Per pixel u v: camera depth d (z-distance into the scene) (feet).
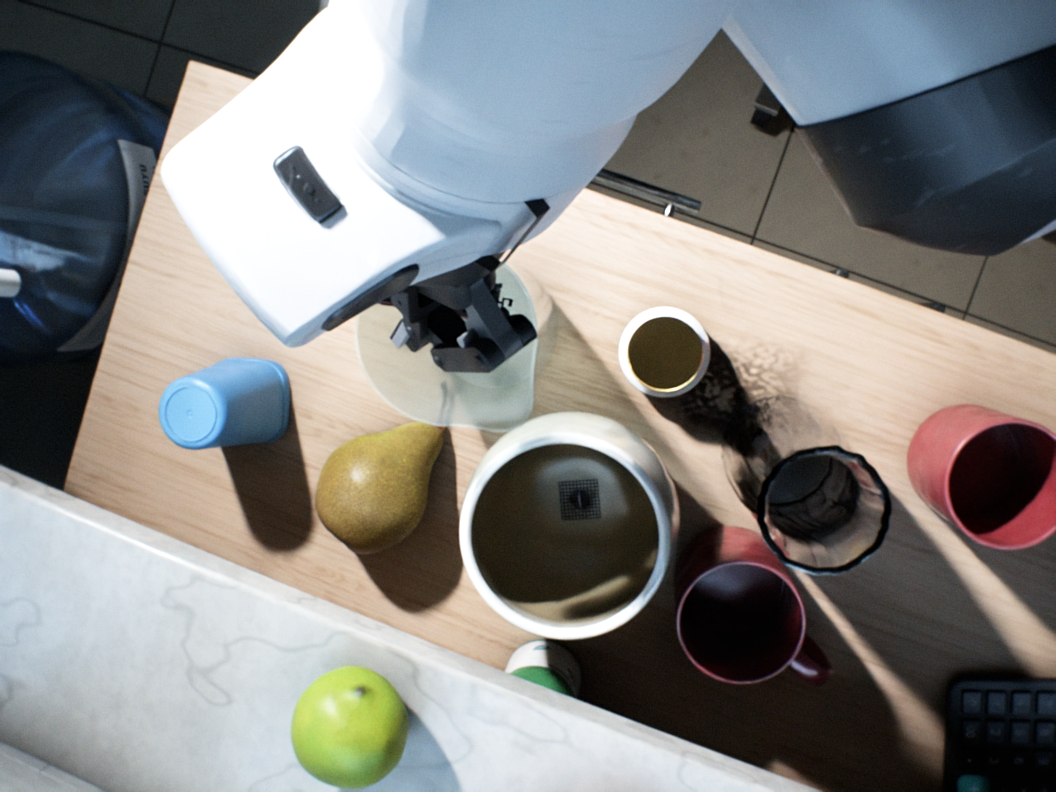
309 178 0.860
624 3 0.564
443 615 2.426
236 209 0.862
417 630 2.438
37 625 2.041
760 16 0.774
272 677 1.973
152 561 1.990
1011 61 0.670
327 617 1.958
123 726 2.031
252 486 2.469
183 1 5.106
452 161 0.795
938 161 0.720
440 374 2.380
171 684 2.007
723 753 2.355
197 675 1.996
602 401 2.330
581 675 2.389
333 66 0.812
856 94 0.746
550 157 0.796
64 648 2.036
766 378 2.273
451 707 1.925
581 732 1.892
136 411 2.498
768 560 2.038
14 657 2.056
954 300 4.685
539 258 2.325
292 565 2.471
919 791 2.296
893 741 2.296
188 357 2.467
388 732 1.763
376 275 0.869
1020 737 2.197
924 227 0.778
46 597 2.032
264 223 0.863
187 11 5.107
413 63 0.678
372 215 0.868
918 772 2.293
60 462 3.202
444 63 0.656
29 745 2.068
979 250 0.803
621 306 2.307
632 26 0.587
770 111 4.470
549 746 1.903
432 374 2.382
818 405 2.261
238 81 2.394
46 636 2.040
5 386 3.787
